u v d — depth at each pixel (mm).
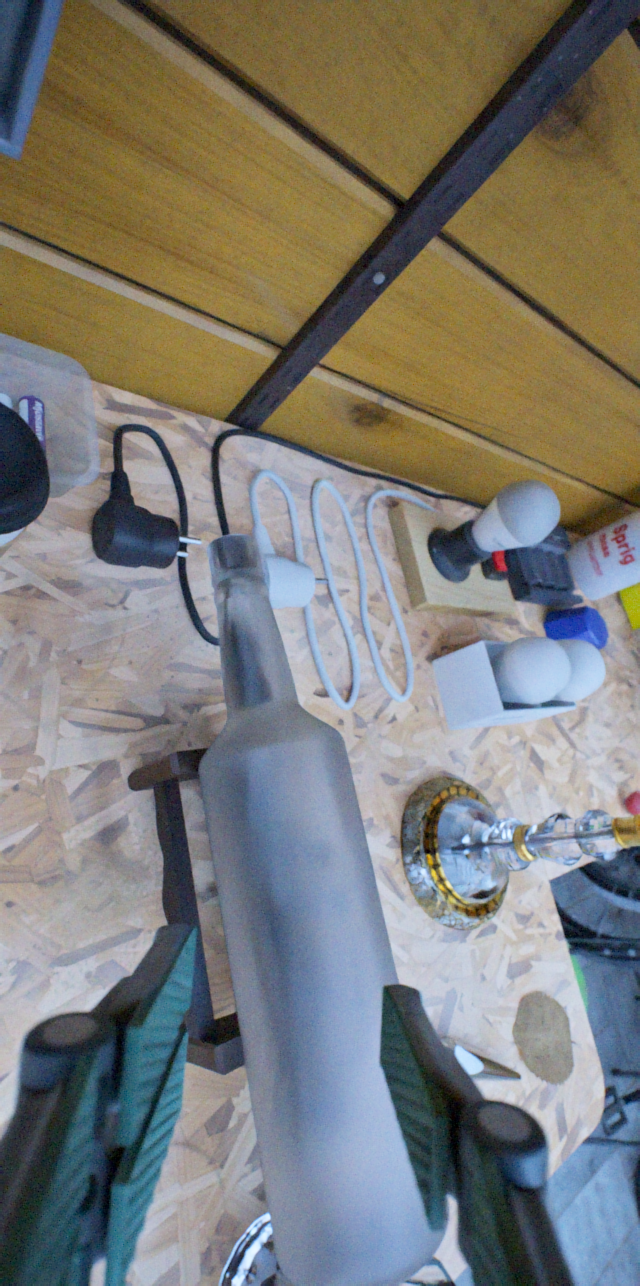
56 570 362
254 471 502
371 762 473
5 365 388
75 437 403
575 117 332
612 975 2201
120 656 369
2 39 184
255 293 400
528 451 666
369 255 383
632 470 762
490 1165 126
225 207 342
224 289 393
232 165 321
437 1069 158
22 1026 277
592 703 744
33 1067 126
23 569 350
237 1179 312
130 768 350
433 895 443
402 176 345
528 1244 108
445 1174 140
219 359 449
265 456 517
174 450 454
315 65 286
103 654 363
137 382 455
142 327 409
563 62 295
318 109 304
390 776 481
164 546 379
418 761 508
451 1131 150
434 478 683
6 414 256
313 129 314
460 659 540
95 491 398
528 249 410
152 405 455
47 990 287
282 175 331
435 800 478
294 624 471
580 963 2105
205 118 297
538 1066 465
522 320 472
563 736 673
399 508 590
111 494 381
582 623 701
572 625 708
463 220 379
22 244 342
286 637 461
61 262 356
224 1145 313
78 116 286
